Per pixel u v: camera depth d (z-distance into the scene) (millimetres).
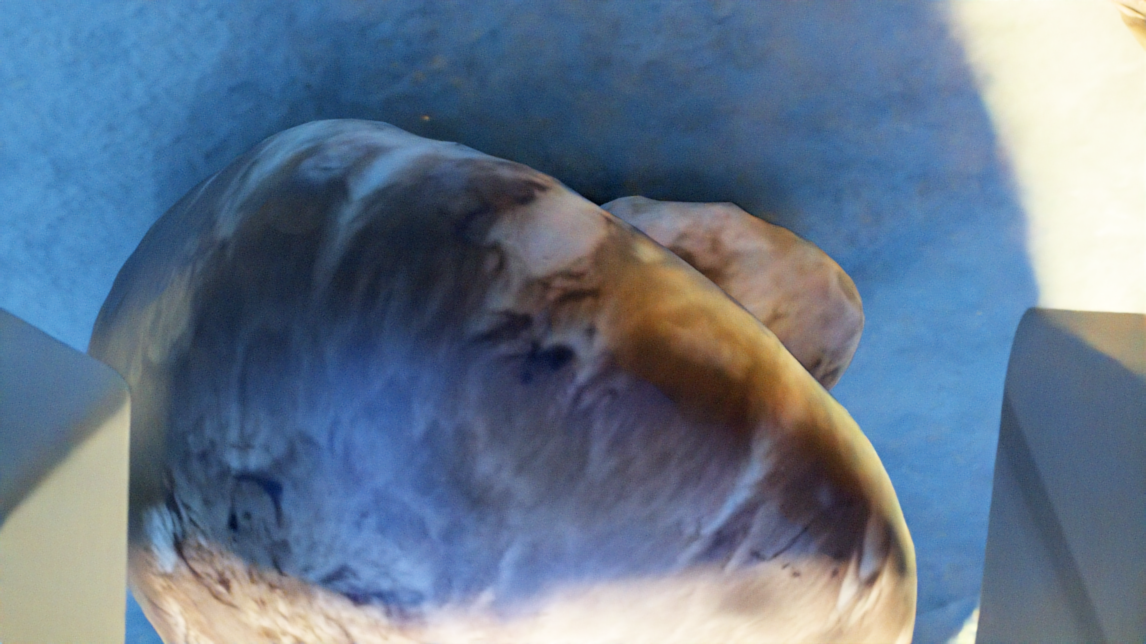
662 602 152
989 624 112
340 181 155
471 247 151
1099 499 95
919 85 177
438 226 152
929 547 218
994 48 175
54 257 184
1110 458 93
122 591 82
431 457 150
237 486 156
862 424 205
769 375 152
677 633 153
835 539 154
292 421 153
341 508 152
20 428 74
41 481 70
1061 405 101
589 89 175
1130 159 184
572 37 172
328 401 152
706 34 172
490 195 153
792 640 156
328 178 156
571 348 149
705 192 184
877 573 157
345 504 152
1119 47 176
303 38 170
